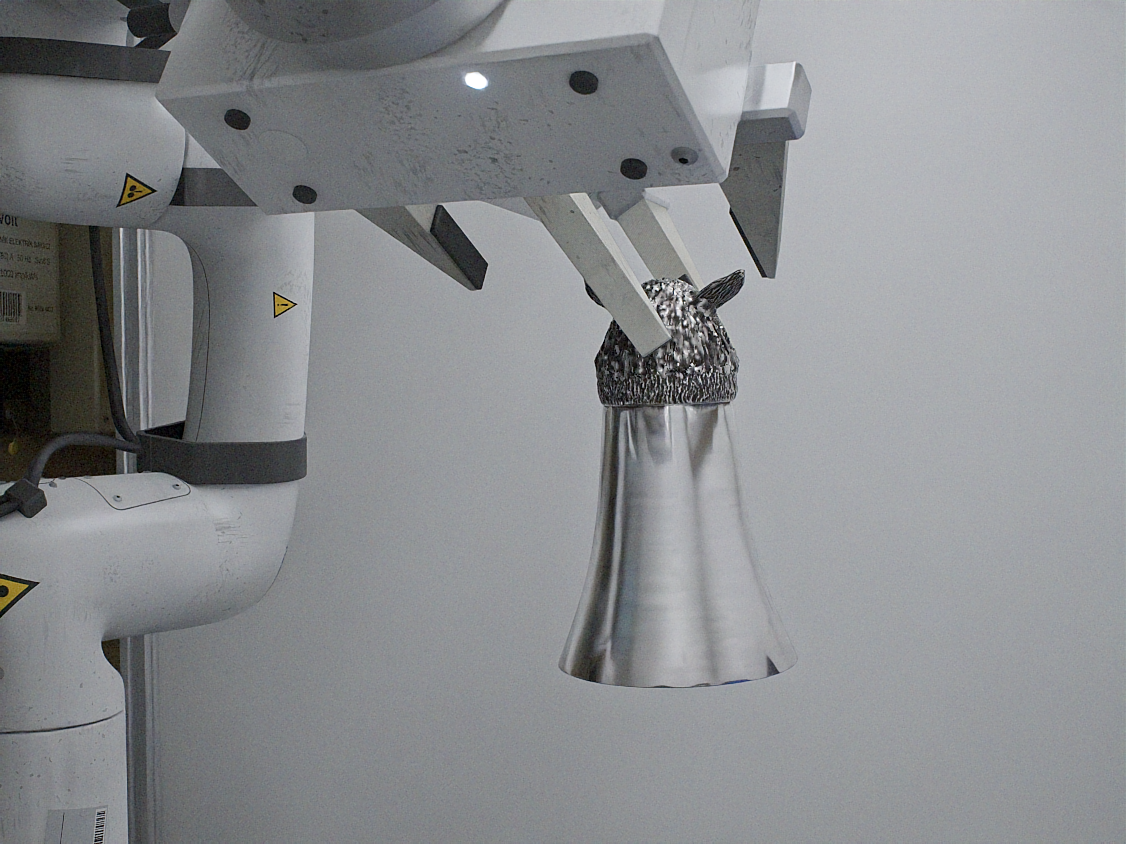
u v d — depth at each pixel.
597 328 0.954
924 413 0.916
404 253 0.977
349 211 0.983
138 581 0.697
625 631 0.446
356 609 0.992
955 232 0.908
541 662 0.968
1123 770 0.900
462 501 0.975
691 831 0.953
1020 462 0.906
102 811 0.686
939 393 0.913
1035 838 0.911
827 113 0.921
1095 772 0.903
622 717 0.959
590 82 0.306
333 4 0.293
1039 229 0.899
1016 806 0.913
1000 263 0.904
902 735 0.925
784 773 0.940
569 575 0.963
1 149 0.637
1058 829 0.908
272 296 0.736
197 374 0.766
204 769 1.017
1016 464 0.906
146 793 1.004
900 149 0.913
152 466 0.751
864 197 0.918
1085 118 0.892
